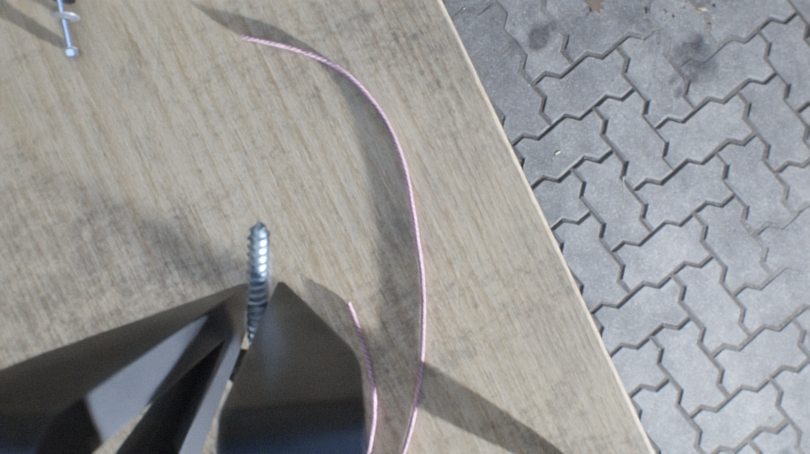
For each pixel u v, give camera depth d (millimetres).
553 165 1311
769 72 1313
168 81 387
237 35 387
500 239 389
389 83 388
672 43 1312
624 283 1317
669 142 1313
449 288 389
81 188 387
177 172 388
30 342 387
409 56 388
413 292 389
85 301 387
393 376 389
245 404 73
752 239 1314
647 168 1312
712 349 1314
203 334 116
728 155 1313
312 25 388
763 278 1315
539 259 389
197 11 387
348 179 388
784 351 1316
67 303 387
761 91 1313
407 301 389
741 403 1316
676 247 1313
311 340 96
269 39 388
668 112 1312
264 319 110
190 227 388
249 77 388
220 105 388
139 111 387
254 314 133
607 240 1312
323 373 81
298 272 388
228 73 387
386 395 389
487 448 389
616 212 1312
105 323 388
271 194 388
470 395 389
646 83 1311
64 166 387
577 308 389
